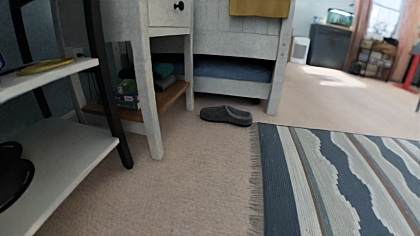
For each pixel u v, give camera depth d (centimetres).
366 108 104.1
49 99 55.4
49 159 32.4
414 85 231.9
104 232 31.0
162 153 56.6
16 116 41.5
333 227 32.6
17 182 22.5
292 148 62.2
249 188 46.3
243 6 64.3
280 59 74.0
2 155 22.7
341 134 71.1
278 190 44.7
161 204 40.4
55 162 31.9
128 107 53.3
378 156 55.1
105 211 36.0
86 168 32.1
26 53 38.2
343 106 104.7
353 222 32.6
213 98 106.3
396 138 66.6
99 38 31.3
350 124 81.2
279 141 66.4
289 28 66.5
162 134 69.3
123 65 94.6
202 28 76.5
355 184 43.9
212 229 35.0
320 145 63.6
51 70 23.6
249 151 61.5
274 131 73.2
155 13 39.5
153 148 53.0
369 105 110.3
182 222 36.3
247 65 95.8
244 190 45.7
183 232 34.0
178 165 53.9
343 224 32.7
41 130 42.8
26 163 29.1
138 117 48.7
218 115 77.9
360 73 226.9
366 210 34.9
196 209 39.8
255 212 39.1
